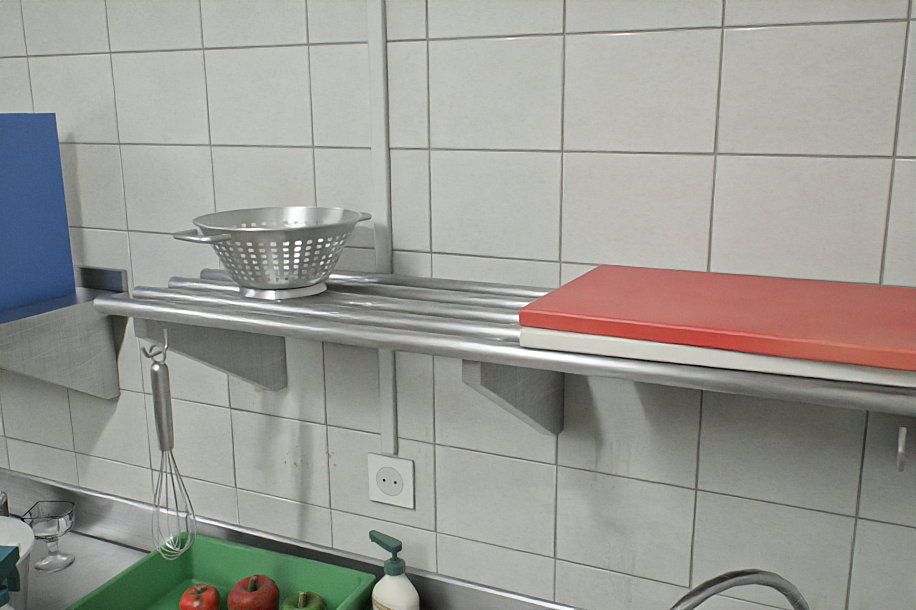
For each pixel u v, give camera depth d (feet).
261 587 4.582
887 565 3.649
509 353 3.010
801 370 2.627
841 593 3.757
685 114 3.605
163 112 4.777
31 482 5.890
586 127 3.793
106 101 4.935
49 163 4.890
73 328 5.021
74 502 5.742
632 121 3.704
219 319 3.537
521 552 4.406
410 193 4.232
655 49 3.601
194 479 5.291
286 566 4.824
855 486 3.636
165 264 5.011
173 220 4.914
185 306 3.636
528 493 4.313
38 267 4.892
